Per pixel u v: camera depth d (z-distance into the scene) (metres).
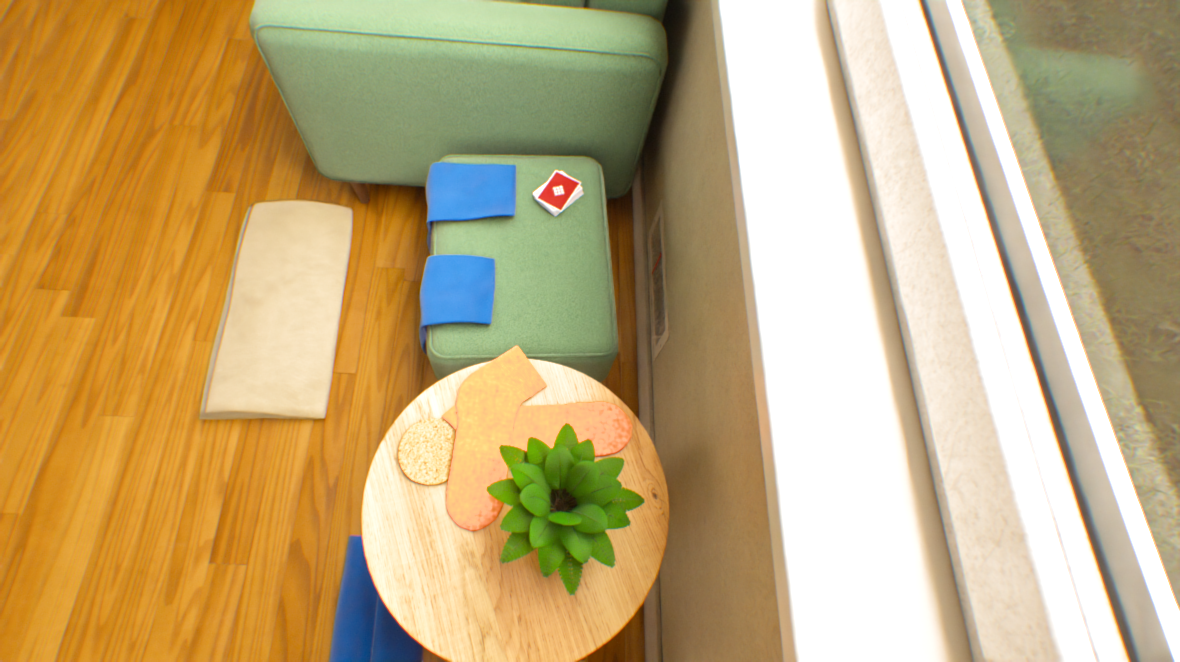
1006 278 0.396
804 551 0.412
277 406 1.304
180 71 1.703
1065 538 0.330
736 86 0.583
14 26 1.714
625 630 1.227
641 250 1.479
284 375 1.332
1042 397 0.363
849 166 0.555
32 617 1.145
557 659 0.753
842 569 0.410
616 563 0.805
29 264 1.431
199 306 1.426
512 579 0.786
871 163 0.504
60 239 1.464
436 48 1.055
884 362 0.476
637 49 1.067
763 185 0.537
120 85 1.665
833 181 0.546
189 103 1.661
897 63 0.474
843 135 0.569
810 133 0.567
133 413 1.313
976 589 0.364
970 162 0.434
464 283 1.109
